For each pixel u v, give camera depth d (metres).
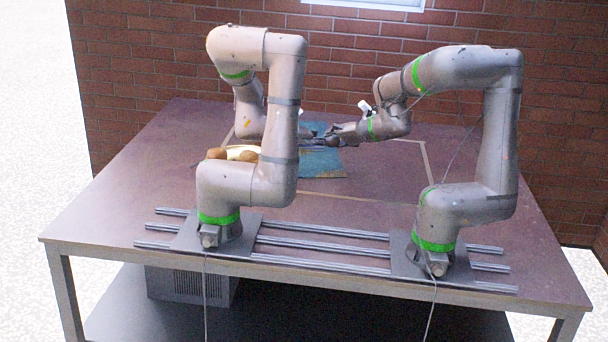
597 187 2.844
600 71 2.542
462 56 1.402
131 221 1.735
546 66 2.553
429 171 2.189
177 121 2.481
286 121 1.495
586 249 3.056
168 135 2.338
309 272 1.571
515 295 1.530
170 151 2.201
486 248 1.694
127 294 2.145
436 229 1.503
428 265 1.516
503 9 2.444
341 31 2.562
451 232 1.509
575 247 3.066
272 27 2.585
